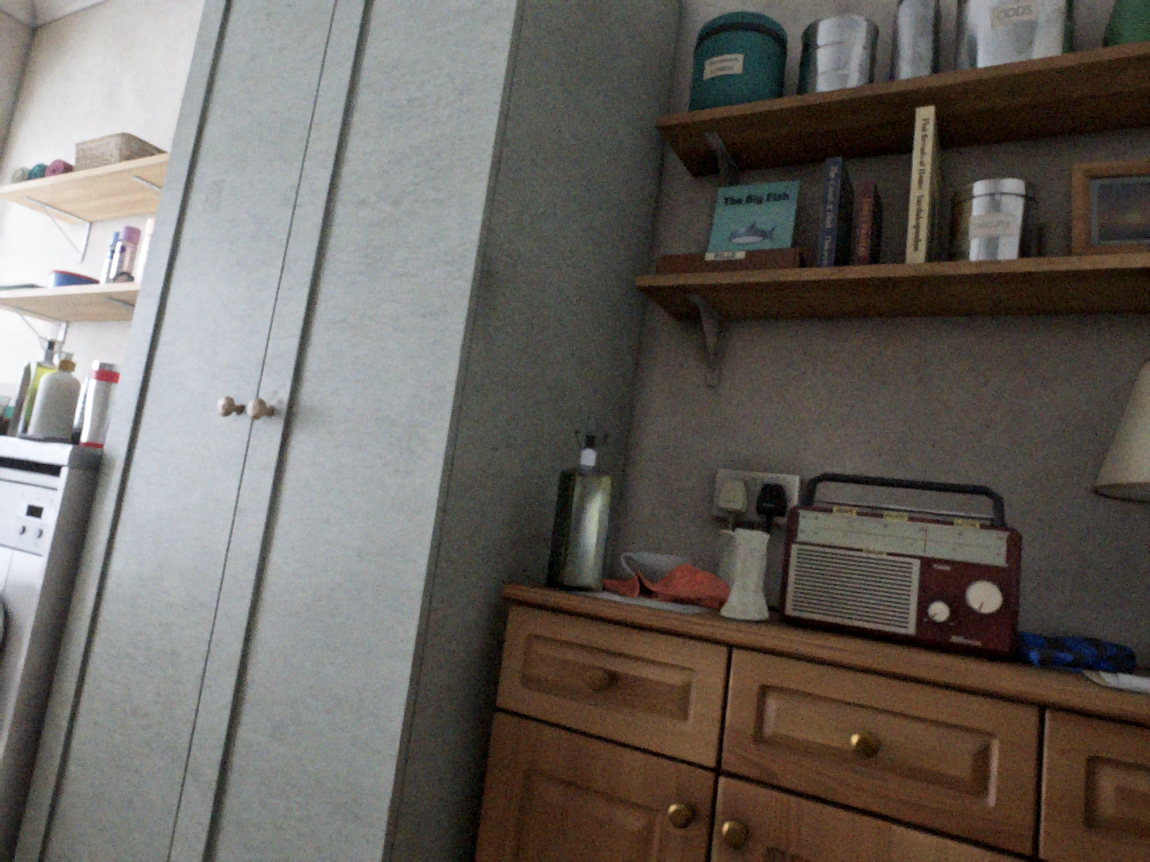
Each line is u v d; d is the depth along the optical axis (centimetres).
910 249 111.5
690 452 142.5
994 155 126.8
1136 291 104.8
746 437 137.9
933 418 123.6
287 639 107.5
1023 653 87.0
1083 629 108.7
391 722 95.3
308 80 128.6
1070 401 114.9
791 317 137.2
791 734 84.1
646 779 90.7
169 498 126.2
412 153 114.3
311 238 120.4
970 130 124.0
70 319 252.5
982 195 111.8
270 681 107.5
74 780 124.1
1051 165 122.4
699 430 142.5
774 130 132.1
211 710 110.9
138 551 127.5
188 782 110.4
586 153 128.4
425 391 103.0
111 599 128.5
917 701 78.8
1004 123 120.9
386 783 93.9
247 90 138.0
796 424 134.1
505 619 113.3
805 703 84.4
